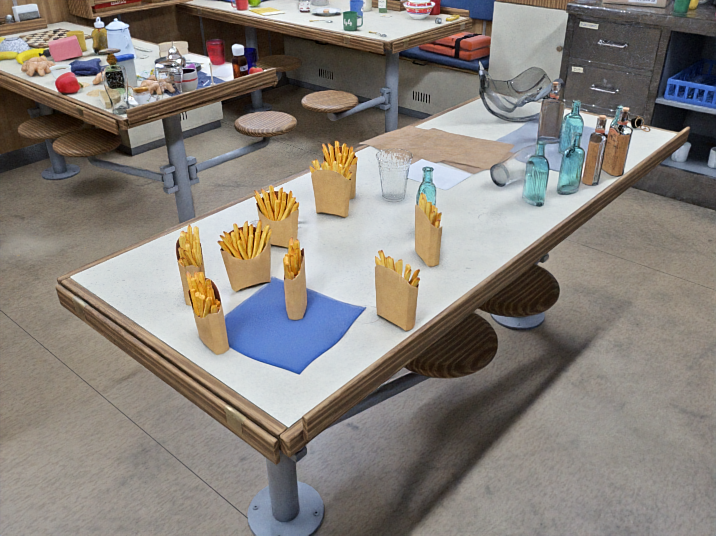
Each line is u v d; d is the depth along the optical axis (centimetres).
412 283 125.6
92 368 238.6
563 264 295.2
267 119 328.6
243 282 142.3
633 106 339.2
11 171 390.7
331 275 148.6
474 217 171.6
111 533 180.1
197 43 459.9
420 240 150.6
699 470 196.1
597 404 220.0
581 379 230.6
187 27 450.0
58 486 193.8
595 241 312.4
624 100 341.1
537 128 226.1
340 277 147.9
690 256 299.8
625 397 222.7
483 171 196.5
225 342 124.7
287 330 131.4
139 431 212.0
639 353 242.2
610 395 223.6
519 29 389.0
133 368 238.3
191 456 202.9
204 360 124.0
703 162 344.6
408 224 168.8
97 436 210.4
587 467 197.5
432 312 136.2
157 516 184.5
